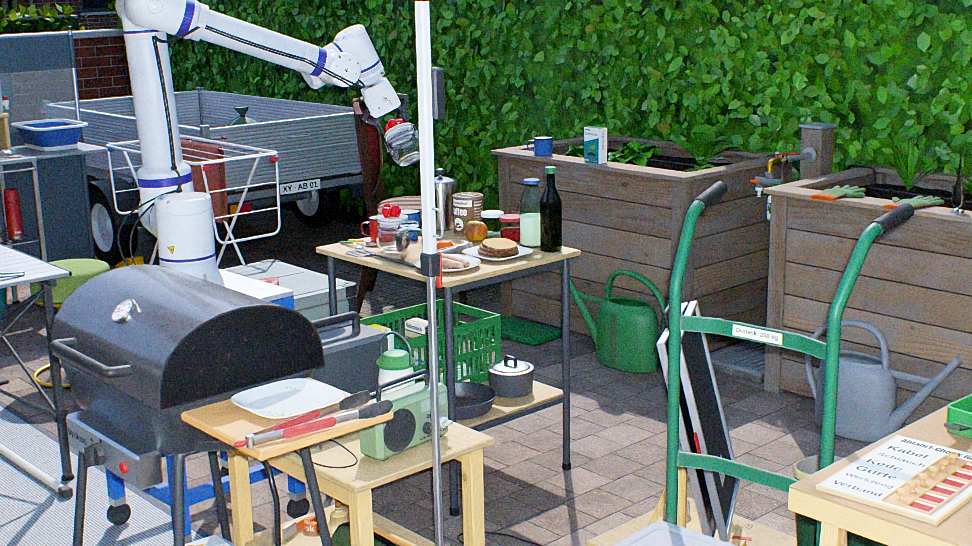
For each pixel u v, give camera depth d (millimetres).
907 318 4226
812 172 5056
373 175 5986
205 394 2378
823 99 5232
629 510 3708
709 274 5066
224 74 8986
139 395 2372
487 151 6978
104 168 7201
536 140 5398
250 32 3442
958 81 4791
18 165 6177
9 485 3967
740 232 5165
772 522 3609
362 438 2831
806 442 4209
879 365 4155
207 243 3434
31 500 3849
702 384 3336
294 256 7123
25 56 6111
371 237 4008
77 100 6331
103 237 7016
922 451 2149
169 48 9535
